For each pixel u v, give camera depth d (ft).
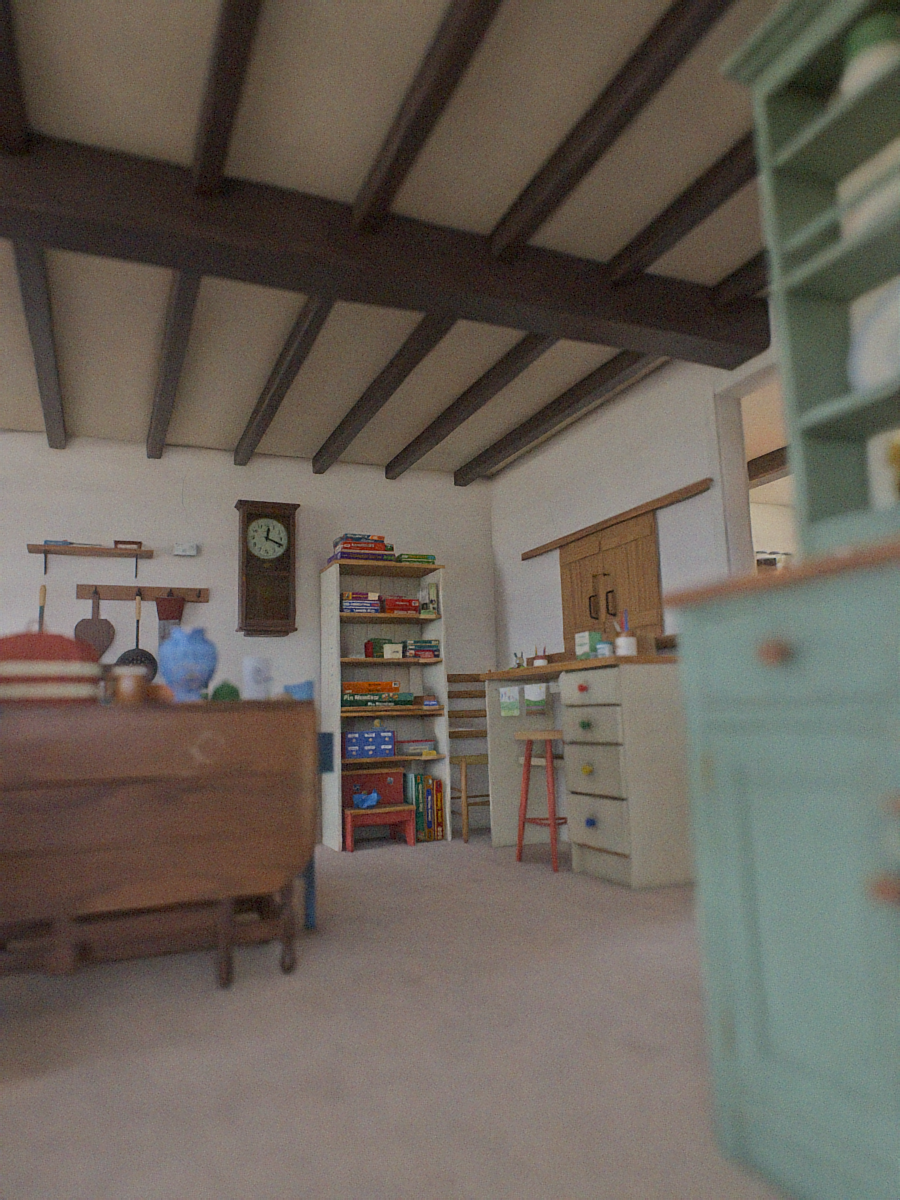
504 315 9.016
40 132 6.983
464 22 5.672
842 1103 3.410
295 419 13.823
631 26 6.086
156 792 6.734
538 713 12.663
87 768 6.559
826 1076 3.522
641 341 9.767
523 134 7.187
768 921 3.831
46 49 6.131
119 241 7.412
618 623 12.666
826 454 4.968
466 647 16.601
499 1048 5.456
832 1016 3.484
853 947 3.398
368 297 8.515
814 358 5.057
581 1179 3.898
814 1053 3.564
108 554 13.925
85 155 7.060
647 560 12.088
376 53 6.262
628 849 10.140
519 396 13.121
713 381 10.963
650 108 6.923
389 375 11.627
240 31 5.679
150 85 6.507
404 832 14.441
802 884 3.654
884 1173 3.227
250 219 7.570
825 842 3.546
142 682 7.092
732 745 4.069
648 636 10.921
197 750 6.912
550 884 10.613
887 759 3.265
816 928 3.575
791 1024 3.686
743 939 3.957
